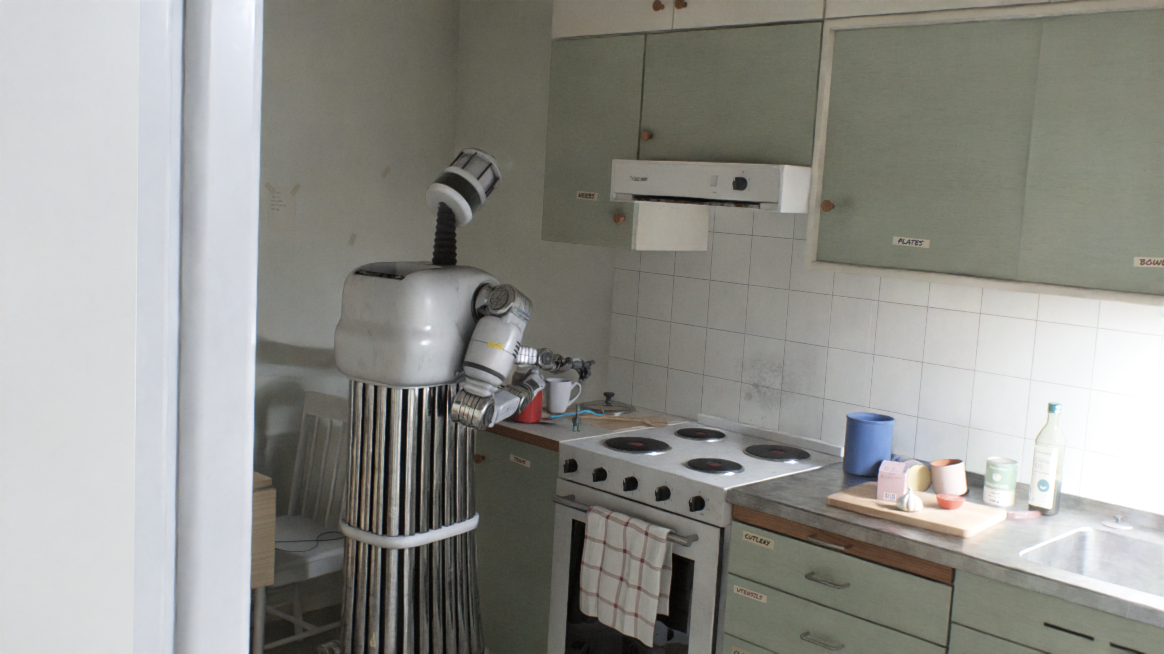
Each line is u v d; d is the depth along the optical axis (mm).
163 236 731
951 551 2445
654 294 3800
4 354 643
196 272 751
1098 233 2453
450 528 3044
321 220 4136
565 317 4113
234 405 780
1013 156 2591
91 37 655
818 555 2708
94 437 685
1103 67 2431
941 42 2701
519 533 3457
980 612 2427
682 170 3101
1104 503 2796
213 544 782
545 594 3387
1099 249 2453
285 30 3944
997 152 2617
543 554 3386
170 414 761
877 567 2597
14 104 631
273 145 3967
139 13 672
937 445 3106
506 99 4283
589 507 3112
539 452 3378
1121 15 2400
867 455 3058
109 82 665
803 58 2945
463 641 3150
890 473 2739
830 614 2691
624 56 3380
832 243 2935
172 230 747
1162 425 2699
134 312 692
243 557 800
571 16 3527
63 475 675
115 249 680
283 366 4101
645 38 3326
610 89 3426
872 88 2834
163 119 721
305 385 4174
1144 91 2375
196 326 756
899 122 2787
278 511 4161
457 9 4439
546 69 4124
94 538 692
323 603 4348
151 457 743
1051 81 2509
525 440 3380
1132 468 2751
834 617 2684
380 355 2855
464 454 3066
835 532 2643
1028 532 2624
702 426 3609
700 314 3666
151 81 713
